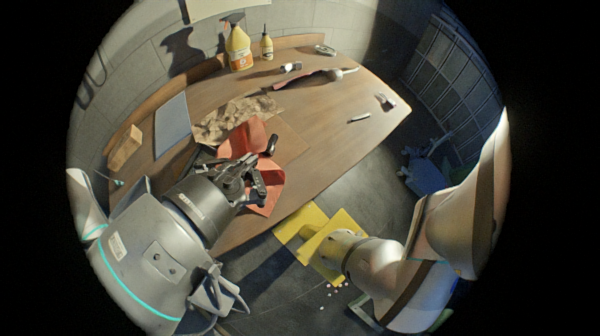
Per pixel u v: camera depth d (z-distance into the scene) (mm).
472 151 1003
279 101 423
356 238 305
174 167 320
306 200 311
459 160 1484
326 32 618
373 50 969
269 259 963
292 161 346
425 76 1480
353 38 740
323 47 591
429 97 1663
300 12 431
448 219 55
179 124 381
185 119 390
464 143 1184
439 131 1706
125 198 244
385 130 404
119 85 187
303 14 448
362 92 475
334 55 583
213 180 161
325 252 379
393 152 1400
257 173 199
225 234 271
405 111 464
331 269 377
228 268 898
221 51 452
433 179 1091
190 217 90
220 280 67
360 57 1000
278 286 862
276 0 324
